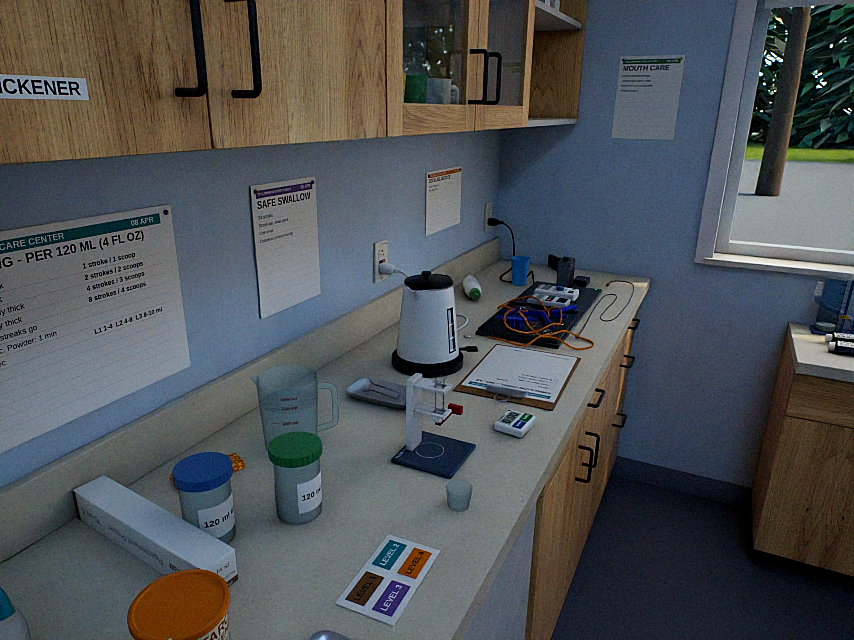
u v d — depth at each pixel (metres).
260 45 0.732
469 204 2.262
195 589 0.710
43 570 0.843
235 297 1.223
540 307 1.930
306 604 0.790
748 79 2.108
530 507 1.031
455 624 0.762
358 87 0.931
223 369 1.225
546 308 1.904
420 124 1.130
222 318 1.200
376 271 1.704
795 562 2.112
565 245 2.465
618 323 1.843
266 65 0.746
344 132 0.916
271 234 1.285
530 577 1.383
